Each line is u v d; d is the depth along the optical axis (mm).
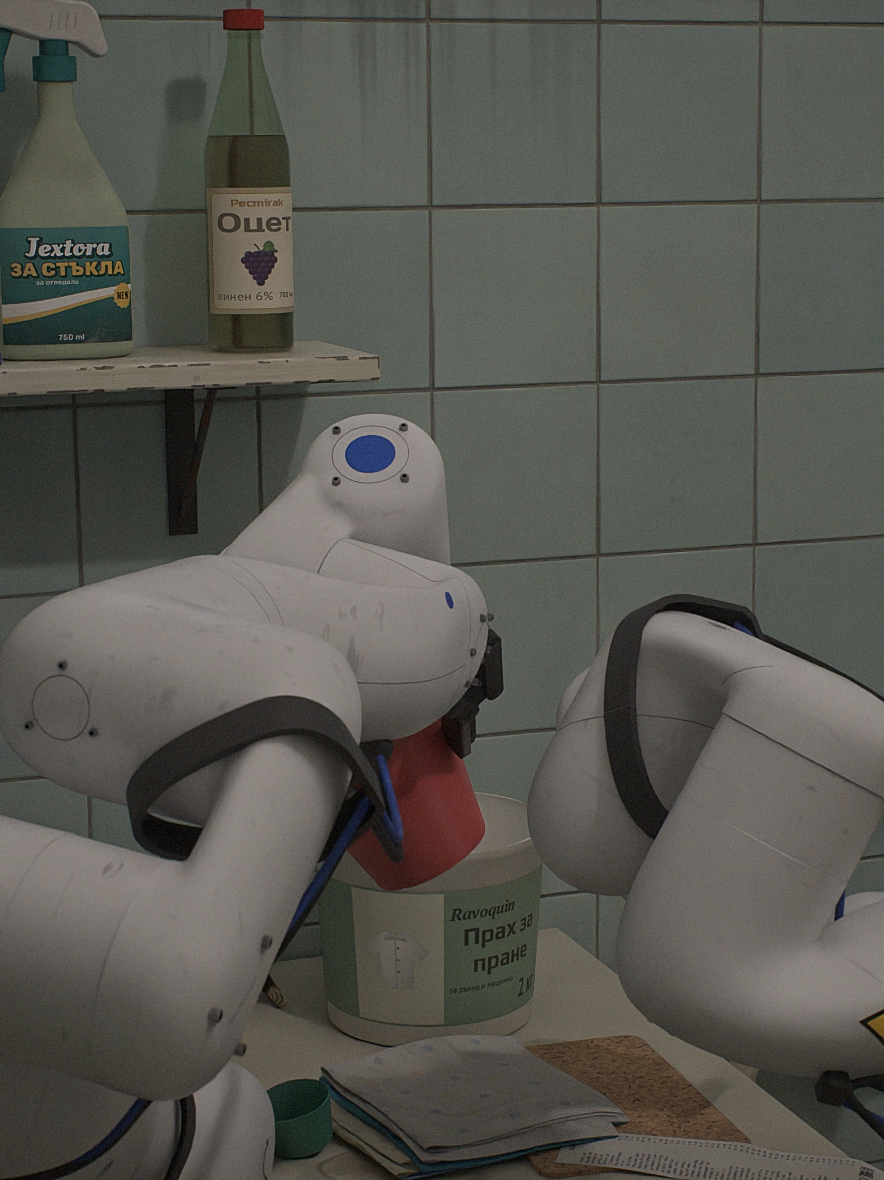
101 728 916
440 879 1814
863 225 2144
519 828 1952
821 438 2165
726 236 2101
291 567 1077
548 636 2107
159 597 948
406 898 1819
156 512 1971
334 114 1966
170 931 839
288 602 1056
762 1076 2254
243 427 1984
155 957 834
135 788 909
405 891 1818
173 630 923
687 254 2092
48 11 1782
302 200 1969
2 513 1928
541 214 2040
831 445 2169
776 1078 2259
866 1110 1042
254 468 1992
